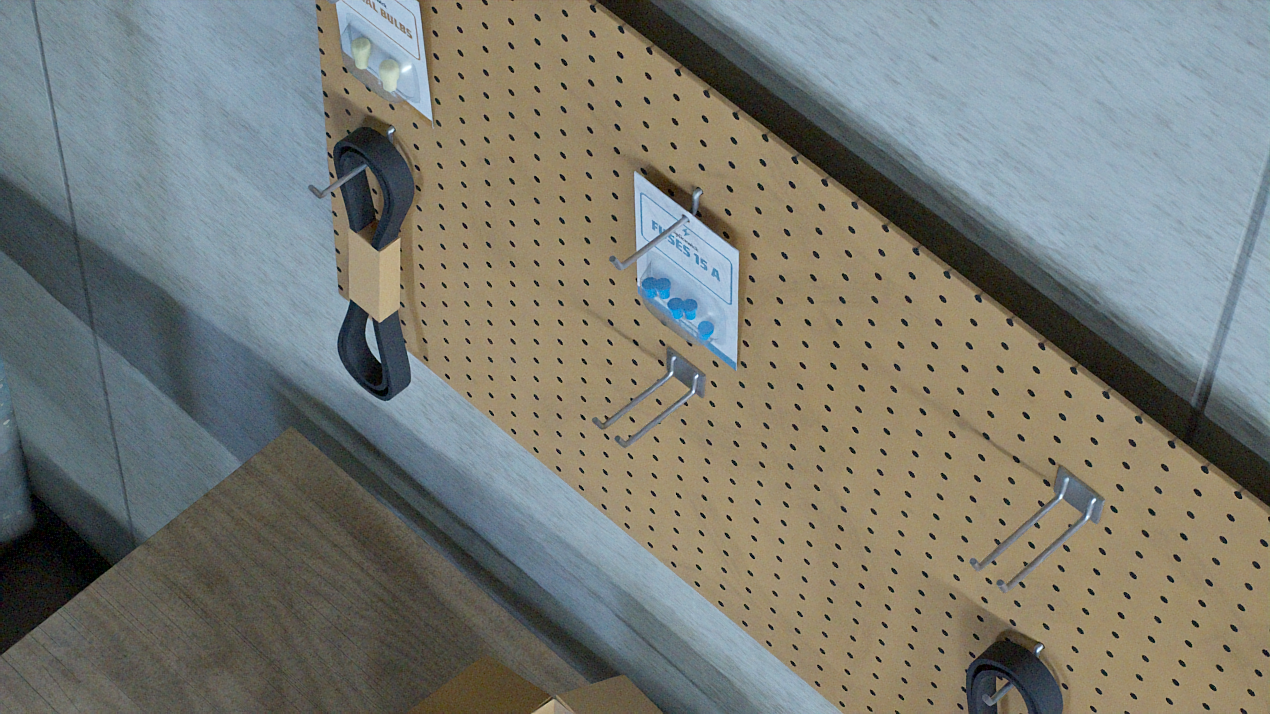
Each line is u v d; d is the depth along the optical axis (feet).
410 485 10.005
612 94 7.232
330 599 9.691
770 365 7.468
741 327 7.457
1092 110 6.286
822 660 8.217
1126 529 6.777
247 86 9.079
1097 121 6.296
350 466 10.274
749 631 8.427
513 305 8.261
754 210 7.090
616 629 9.527
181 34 9.190
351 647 9.601
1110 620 7.053
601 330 7.986
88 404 11.788
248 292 10.005
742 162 7.003
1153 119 6.162
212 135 9.467
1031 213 6.654
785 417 7.569
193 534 9.808
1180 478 6.509
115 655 9.566
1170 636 6.910
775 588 8.160
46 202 10.823
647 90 7.109
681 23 7.194
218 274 10.095
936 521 7.348
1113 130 6.276
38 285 11.392
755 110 7.192
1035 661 7.325
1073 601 7.119
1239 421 6.565
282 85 8.907
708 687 9.300
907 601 7.687
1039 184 6.569
